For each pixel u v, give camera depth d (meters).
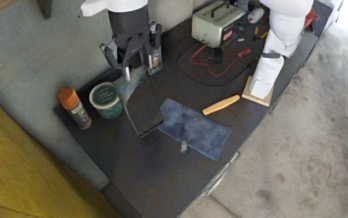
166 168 0.756
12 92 0.613
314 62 2.369
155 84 0.975
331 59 2.417
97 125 0.856
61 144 0.950
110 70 0.906
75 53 0.737
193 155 0.783
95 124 0.858
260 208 1.468
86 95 0.878
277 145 1.762
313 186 1.535
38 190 0.424
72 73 0.780
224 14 1.031
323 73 2.265
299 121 1.894
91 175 1.326
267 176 1.610
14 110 0.654
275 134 1.823
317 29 1.744
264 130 1.848
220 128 0.841
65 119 0.857
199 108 0.900
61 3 0.579
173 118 0.870
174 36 1.105
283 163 1.666
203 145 0.802
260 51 1.109
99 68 0.876
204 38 1.085
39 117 0.764
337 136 1.788
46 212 0.371
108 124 0.858
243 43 1.145
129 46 0.405
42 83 0.695
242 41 1.155
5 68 0.550
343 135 1.792
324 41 2.634
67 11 0.612
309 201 1.468
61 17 0.609
